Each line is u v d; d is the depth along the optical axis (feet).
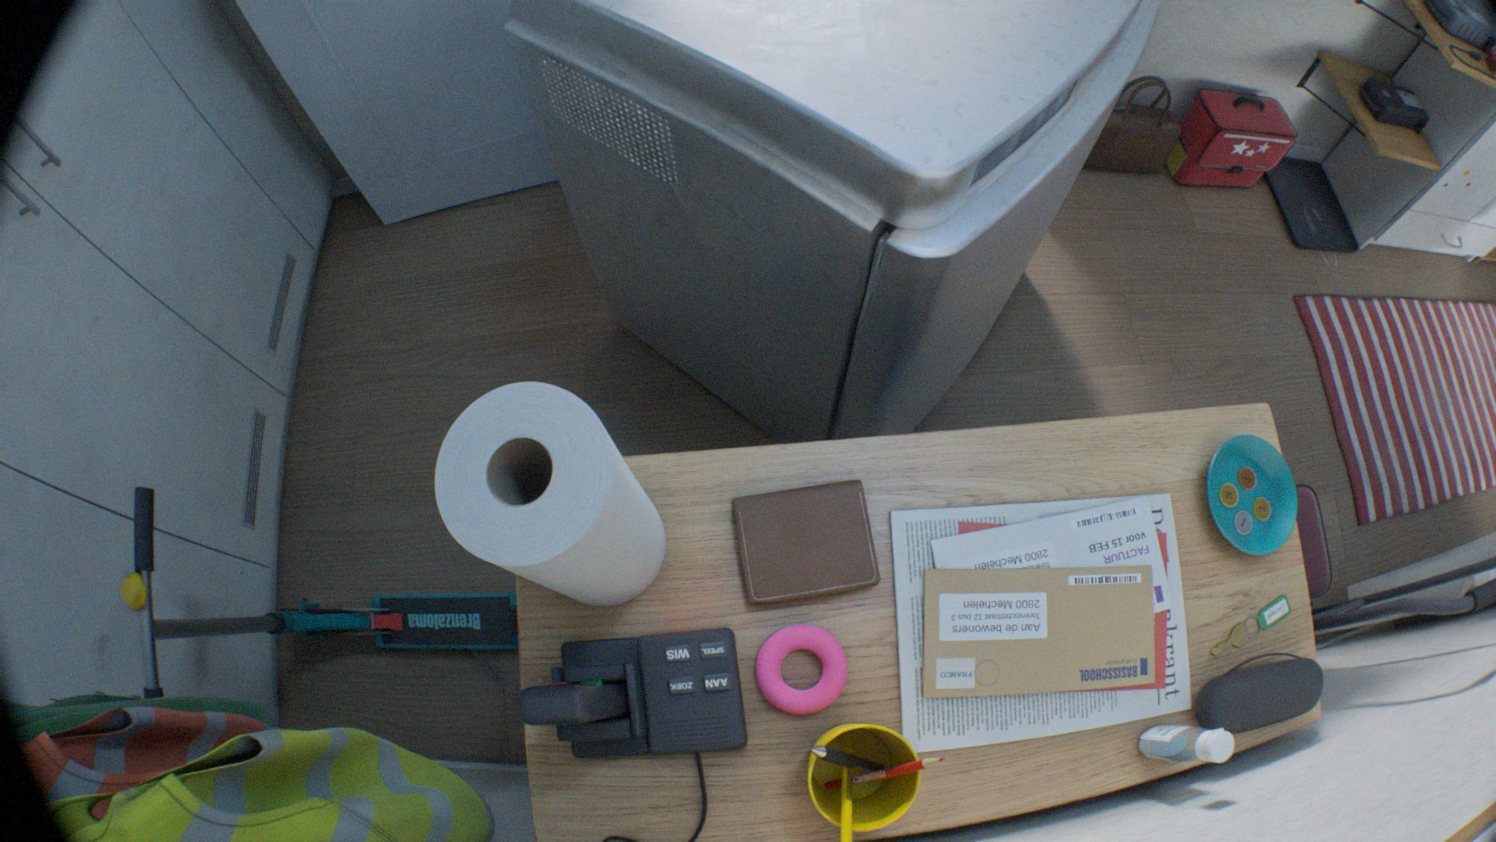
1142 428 2.197
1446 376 5.374
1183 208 5.840
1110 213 5.774
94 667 2.372
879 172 2.066
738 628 1.990
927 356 3.213
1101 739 1.881
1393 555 4.783
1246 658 1.947
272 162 4.467
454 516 1.314
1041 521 2.063
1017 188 2.334
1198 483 2.138
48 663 2.017
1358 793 1.160
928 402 4.483
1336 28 4.317
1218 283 5.587
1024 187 2.337
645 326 4.813
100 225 2.615
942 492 2.123
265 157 4.357
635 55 2.330
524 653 1.950
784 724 1.905
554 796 1.817
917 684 1.924
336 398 5.123
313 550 4.724
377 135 4.624
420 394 5.141
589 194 3.555
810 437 4.385
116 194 2.722
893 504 2.110
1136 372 5.283
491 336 5.300
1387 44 4.317
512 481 1.485
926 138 2.019
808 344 3.309
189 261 3.540
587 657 1.891
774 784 1.848
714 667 1.860
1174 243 5.702
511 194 5.735
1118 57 2.604
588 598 1.805
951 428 5.111
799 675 1.950
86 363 2.578
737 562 2.050
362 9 3.529
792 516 2.036
